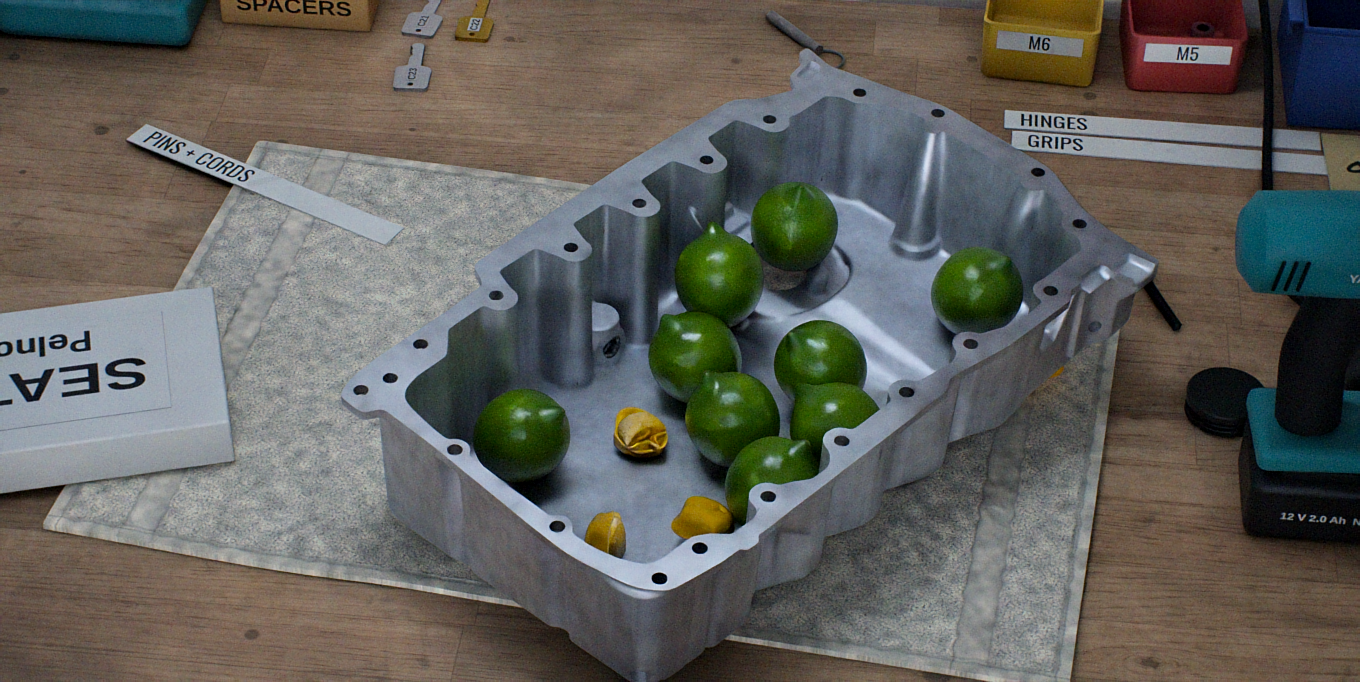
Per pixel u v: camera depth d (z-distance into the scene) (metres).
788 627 1.426
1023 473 1.518
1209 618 1.441
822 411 1.461
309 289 1.631
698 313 1.528
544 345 1.543
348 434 1.535
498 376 1.494
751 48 1.838
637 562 1.444
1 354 1.537
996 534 1.481
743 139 1.592
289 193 1.700
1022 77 1.809
